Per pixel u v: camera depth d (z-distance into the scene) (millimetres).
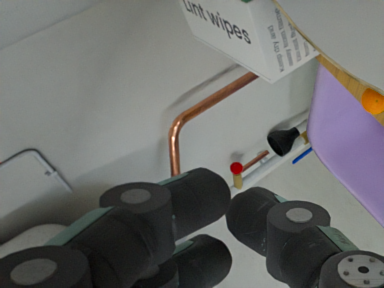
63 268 115
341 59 287
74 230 130
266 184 1452
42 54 555
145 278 160
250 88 977
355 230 1456
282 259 166
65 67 594
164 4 633
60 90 616
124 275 130
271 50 325
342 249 160
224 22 334
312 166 1506
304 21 294
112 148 792
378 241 1458
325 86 922
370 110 418
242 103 1001
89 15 561
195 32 387
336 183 1501
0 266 113
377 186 1126
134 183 156
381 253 1445
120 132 775
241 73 907
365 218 1477
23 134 628
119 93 702
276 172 1474
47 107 622
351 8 305
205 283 178
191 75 797
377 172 1136
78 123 688
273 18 313
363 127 1157
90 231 129
